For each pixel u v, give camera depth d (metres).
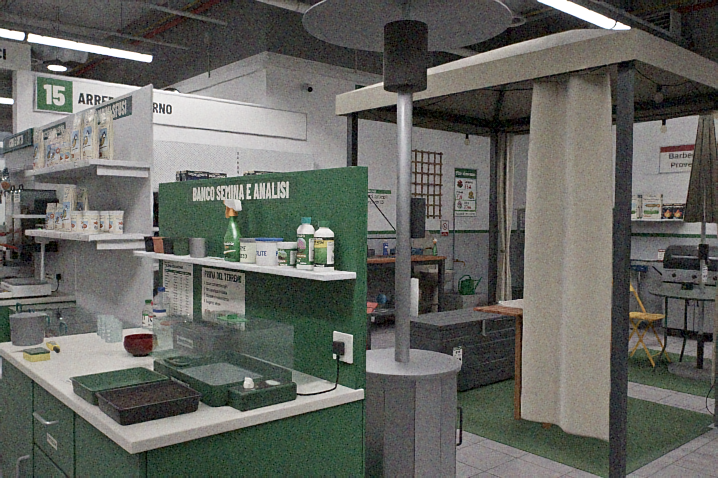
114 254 3.466
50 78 5.541
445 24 2.578
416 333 4.898
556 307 3.496
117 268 3.435
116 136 3.423
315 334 2.002
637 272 8.309
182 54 8.559
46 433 2.017
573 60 3.255
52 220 3.708
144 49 7.784
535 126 3.489
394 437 2.274
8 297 3.764
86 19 9.756
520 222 9.183
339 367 1.912
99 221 3.236
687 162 7.897
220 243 2.463
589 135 3.291
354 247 1.852
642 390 5.045
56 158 3.384
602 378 3.267
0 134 7.388
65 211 3.261
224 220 2.437
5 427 2.454
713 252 7.054
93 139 2.958
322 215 1.967
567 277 3.359
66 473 1.860
